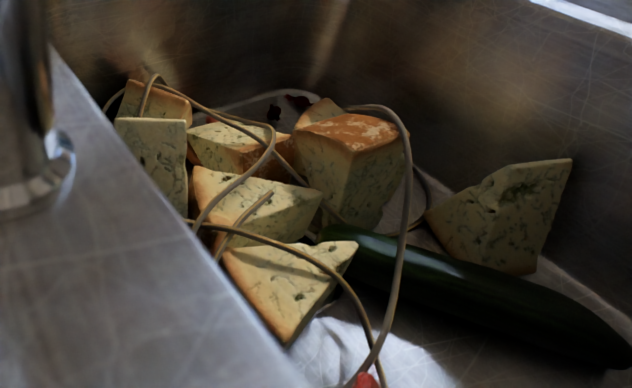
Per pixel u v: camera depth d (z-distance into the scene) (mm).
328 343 296
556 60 329
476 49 374
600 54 308
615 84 305
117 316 121
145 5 385
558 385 284
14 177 142
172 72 439
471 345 301
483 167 387
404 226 300
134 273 132
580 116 324
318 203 334
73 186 158
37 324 118
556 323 281
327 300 319
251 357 115
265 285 267
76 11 357
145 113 373
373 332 304
